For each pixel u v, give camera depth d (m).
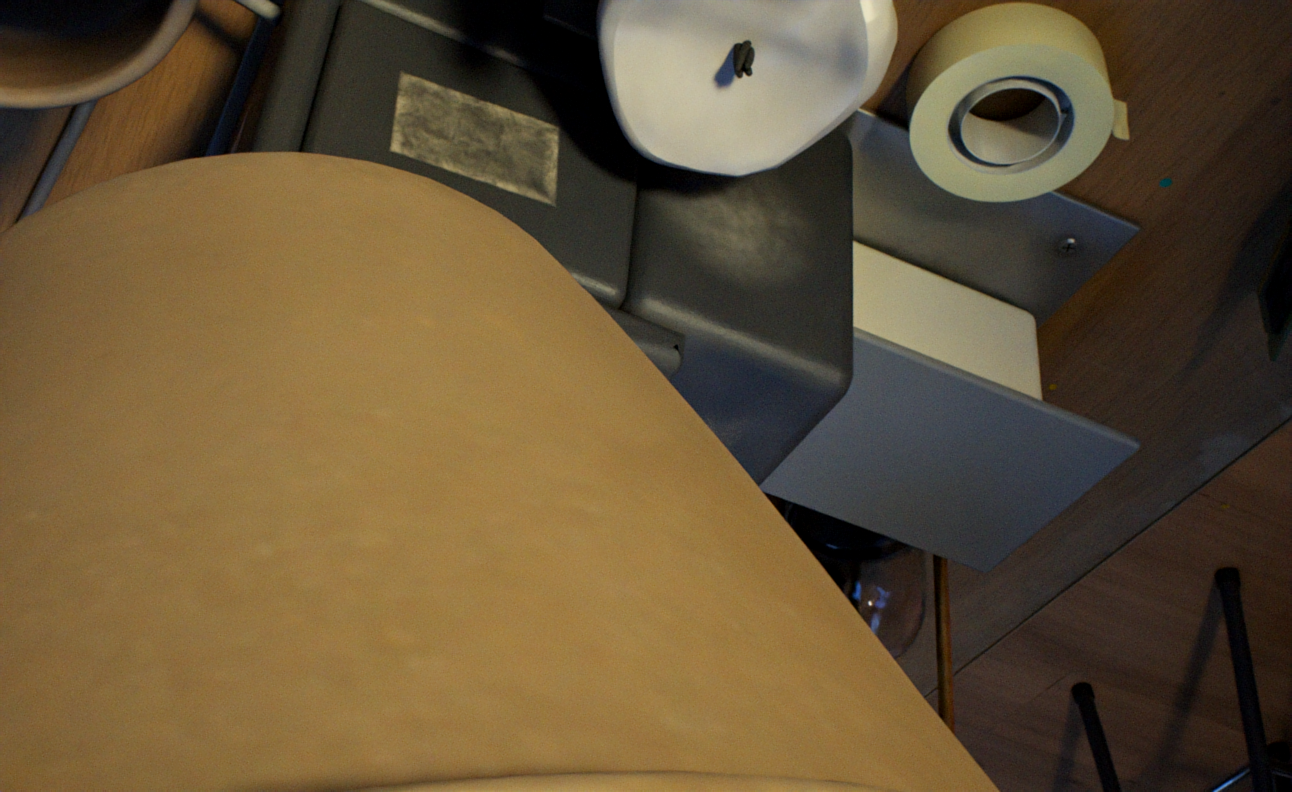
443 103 0.463
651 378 0.126
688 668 0.090
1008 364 0.556
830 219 0.499
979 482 0.566
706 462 0.116
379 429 0.102
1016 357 0.559
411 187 0.136
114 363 0.110
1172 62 0.498
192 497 0.097
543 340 0.118
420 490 0.098
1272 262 0.549
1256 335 0.577
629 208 0.470
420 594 0.090
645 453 0.110
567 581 0.093
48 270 0.124
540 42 0.492
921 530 0.589
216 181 0.131
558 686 0.085
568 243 0.453
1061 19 0.487
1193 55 0.496
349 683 0.083
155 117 0.564
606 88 0.444
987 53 0.481
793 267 0.481
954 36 0.492
